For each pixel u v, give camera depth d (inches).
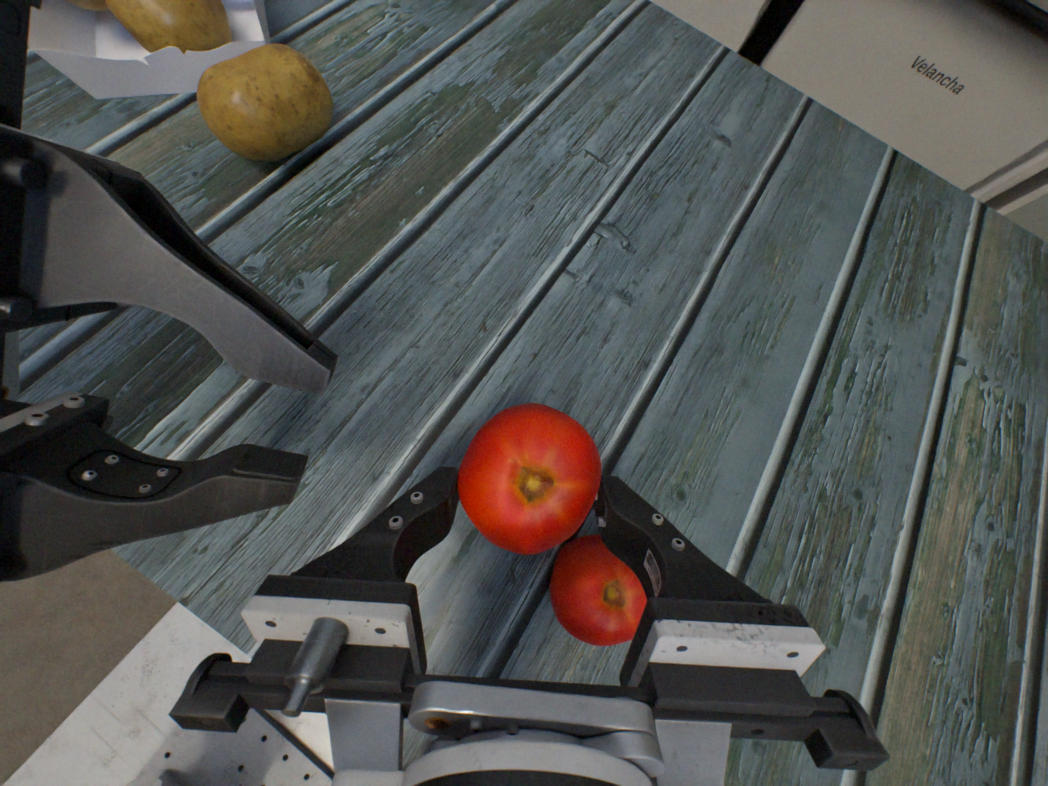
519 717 2.87
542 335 11.95
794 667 3.68
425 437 10.45
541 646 9.32
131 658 17.44
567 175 14.15
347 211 12.28
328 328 10.99
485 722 2.92
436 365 11.13
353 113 13.55
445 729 3.01
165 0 10.75
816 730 3.48
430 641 9.02
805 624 3.63
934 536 11.83
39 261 3.06
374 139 13.33
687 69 17.18
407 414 10.57
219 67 10.00
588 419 11.32
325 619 3.48
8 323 3.08
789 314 13.68
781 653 3.56
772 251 14.51
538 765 2.49
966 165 23.70
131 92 12.25
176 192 11.60
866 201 16.22
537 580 9.77
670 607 3.73
